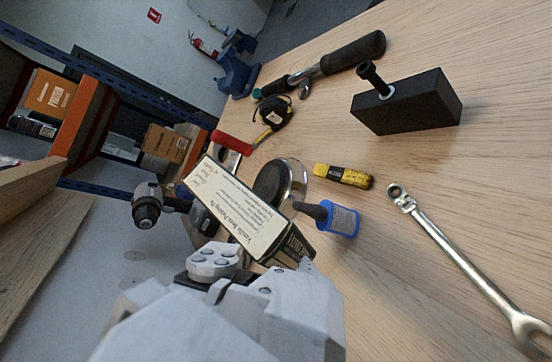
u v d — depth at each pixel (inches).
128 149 97.64
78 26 110.16
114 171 52.56
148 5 122.22
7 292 12.32
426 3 12.59
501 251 7.24
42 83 31.27
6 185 15.08
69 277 16.29
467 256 7.77
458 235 8.12
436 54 11.08
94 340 12.64
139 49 123.30
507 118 8.21
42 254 15.76
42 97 31.48
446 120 9.10
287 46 112.60
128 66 122.09
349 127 13.98
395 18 13.99
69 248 19.36
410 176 10.07
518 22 9.03
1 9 98.73
